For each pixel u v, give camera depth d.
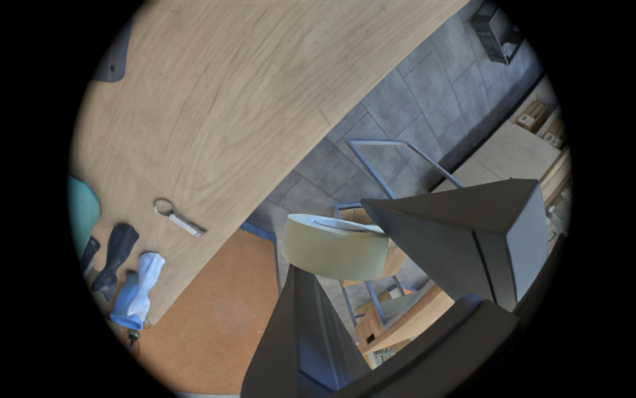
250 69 0.172
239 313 0.926
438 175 1.669
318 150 1.255
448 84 1.161
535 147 1.083
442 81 1.141
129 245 0.224
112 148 0.171
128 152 0.181
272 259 1.417
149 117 0.169
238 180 0.240
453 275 0.060
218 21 0.139
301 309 0.058
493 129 1.493
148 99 0.158
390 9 0.161
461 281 0.057
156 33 0.126
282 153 0.233
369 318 0.993
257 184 0.250
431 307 0.628
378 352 6.543
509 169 1.201
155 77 0.149
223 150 0.213
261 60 0.170
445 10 0.165
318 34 0.166
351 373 0.051
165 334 0.587
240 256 1.215
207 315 0.792
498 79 1.199
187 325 0.687
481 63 1.099
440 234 0.053
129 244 0.225
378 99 1.137
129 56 0.128
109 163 0.179
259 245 1.419
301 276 0.080
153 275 0.258
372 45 0.181
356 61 0.189
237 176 0.237
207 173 0.224
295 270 0.082
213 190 0.240
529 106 1.281
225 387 0.588
